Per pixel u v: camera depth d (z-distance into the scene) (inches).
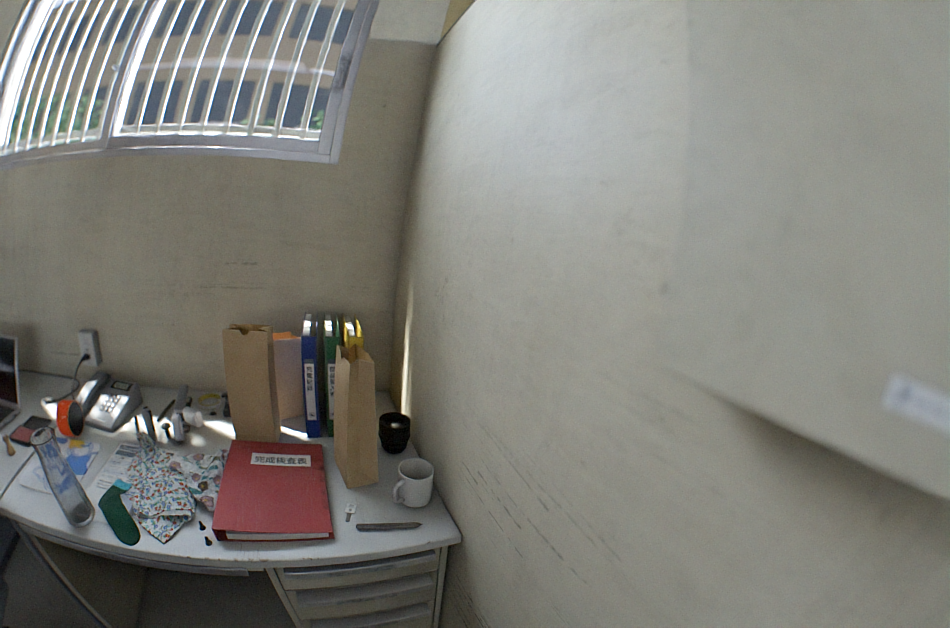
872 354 3.14
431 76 37.64
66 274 20.10
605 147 12.66
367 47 33.59
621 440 11.50
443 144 30.67
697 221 6.58
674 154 9.77
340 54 33.26
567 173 14.85
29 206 13.82
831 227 3.88
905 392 2.45
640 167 11.14
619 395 11.83
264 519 18.34
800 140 4.18
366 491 26.27
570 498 13.55
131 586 15.85
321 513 21.28
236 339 25.70
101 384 21.64
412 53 36.44
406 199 41.78
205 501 17.25
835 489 4.57
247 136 30.85
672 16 8.70
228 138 29.70
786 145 4.47
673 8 8.55
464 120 26.33
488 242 21.52
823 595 3.56
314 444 29.73
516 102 18.96
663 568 8.67
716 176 6.05
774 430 6.59
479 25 24.99
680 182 9.67
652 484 9.96
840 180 3.58
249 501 19.35
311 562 17.50
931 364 2.05
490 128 21.96
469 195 24.50
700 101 6.12
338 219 38.39
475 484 21.89
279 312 37.39
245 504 18.86
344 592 20.37
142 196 25.01
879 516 3.16
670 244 10.14
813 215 4.19
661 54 9.58
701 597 6.98
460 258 25.40
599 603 10.77
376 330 44.09
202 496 17.76
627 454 11.15
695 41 5.84
